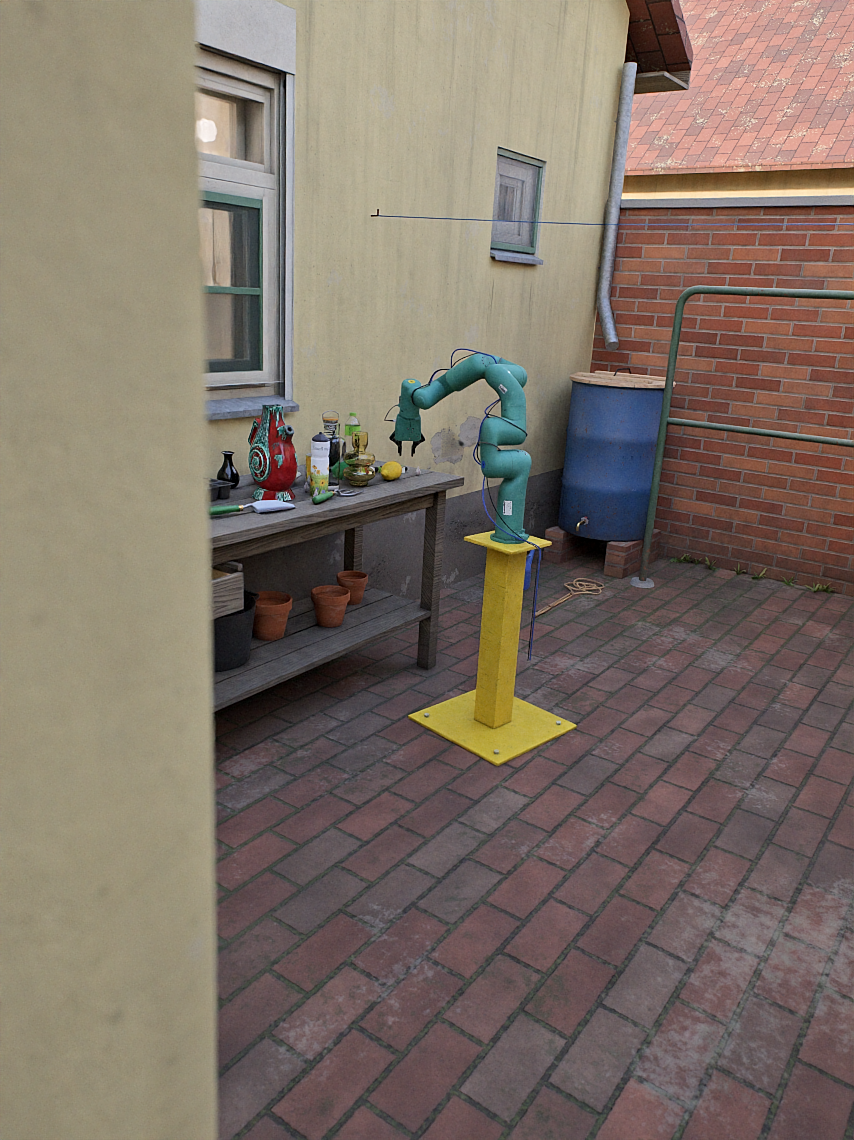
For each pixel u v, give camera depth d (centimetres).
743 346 508.3
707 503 539.1
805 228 477.8
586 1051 188.6
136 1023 46.7
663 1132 171.7
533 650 399.5
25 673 36.8
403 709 335.9
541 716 334.1
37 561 36.2
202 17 282.7
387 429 405.9
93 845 41.7
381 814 268.0
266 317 335.5
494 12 405.0
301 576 378.8
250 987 200.2
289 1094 174.8
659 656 401.2
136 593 40.6
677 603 474.4
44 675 37.6
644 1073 184.3
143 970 46.2
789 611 472.1
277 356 346.7
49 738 38.5
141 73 35.4
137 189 36.3
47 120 32.8
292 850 248.7
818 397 491.2
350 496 309.6
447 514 463.4
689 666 392.1
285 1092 175.1
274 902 227.6
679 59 526.8
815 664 402.9
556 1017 196.8
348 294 365.1
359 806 271.5
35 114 32.4
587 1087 180.2
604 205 532.6
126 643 40.7
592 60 484.7
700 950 219.9
